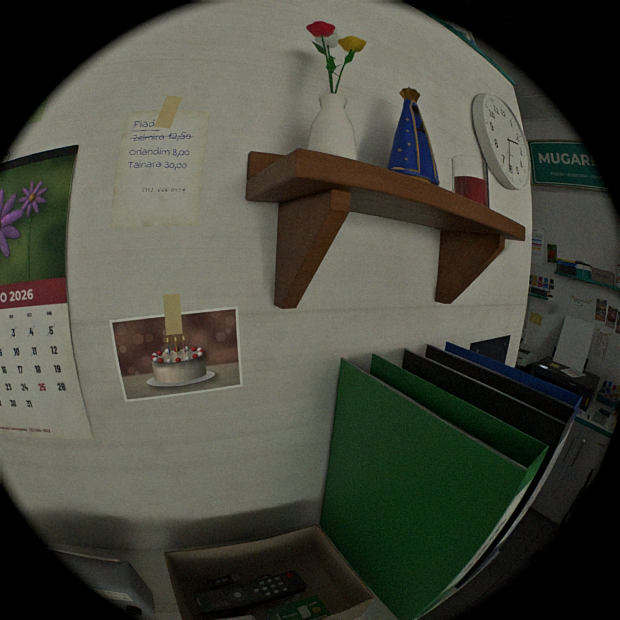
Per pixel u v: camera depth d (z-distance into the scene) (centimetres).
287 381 40.2
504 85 48.3
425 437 27.2
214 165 30.1
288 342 39.0
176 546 39.3
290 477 44.7
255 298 35.9
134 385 31.9
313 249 27.9
